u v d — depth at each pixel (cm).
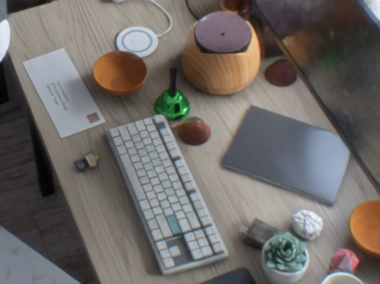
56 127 206.6
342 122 172.3
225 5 217.2
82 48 221.1
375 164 164.2
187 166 194.8
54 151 202.7
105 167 198.7
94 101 210.5
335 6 161.8
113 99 210.3
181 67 214.3
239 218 187.7
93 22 226.1
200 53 201.4
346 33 160.7
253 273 179.7
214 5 225.8
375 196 187.8
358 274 177.4
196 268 181.5
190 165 196.9
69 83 214.3
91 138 204.0
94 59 218.5
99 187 195.7
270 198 189.9
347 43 161.4
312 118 201.6
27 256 184.3
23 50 222.5
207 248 180.7
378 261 178.7
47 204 280.8
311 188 189.2
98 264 184.2
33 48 222.6
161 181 191.9
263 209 188.4
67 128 206.1
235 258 182.1
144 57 217.4
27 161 291.6
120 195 193.9
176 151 195.8
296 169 192.5
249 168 193.7
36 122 208.3
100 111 208.5
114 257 184.8
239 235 185.2
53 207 279.9
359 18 154.7
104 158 200.3
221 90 204.6
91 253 185.9
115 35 222.7
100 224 189.9
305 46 178.5
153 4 228.0
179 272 181.3
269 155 195.3
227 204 190.0
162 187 191.3
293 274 171.6
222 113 204.8
